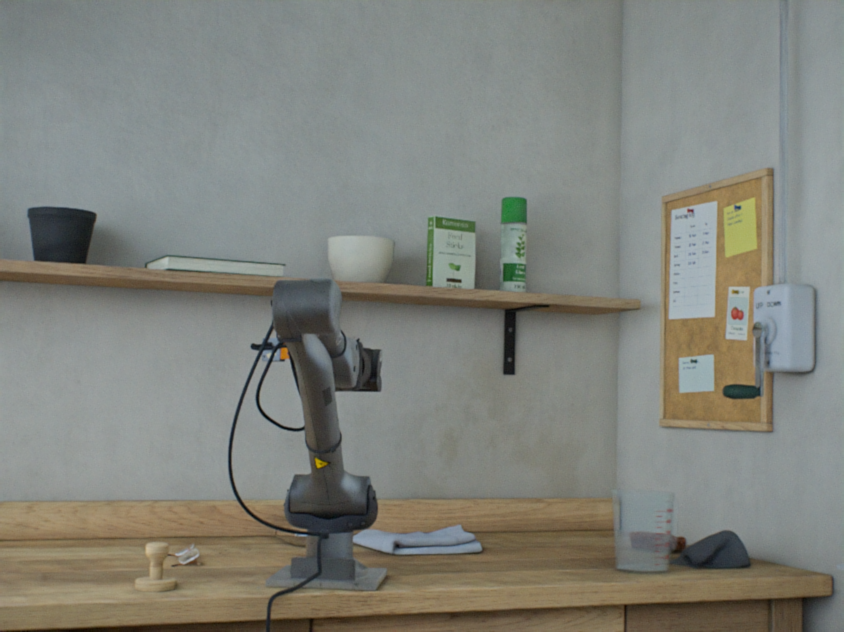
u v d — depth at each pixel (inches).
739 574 71.66
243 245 86.86
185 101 85.95
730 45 85.31
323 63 89.93
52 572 65.54
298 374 58.57
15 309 80.88
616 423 97.22
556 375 95.49
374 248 84.23
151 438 83.65
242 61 87.66
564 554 79.18
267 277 80.35
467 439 92.36
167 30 85.78
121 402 83.05
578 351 96.35
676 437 89.22
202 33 86.70
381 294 83.45
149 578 61.13
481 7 95.02
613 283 97.90
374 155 90.97
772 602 72.45
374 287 83.08
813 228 75.94
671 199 90.33
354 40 90.94
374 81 91.33
